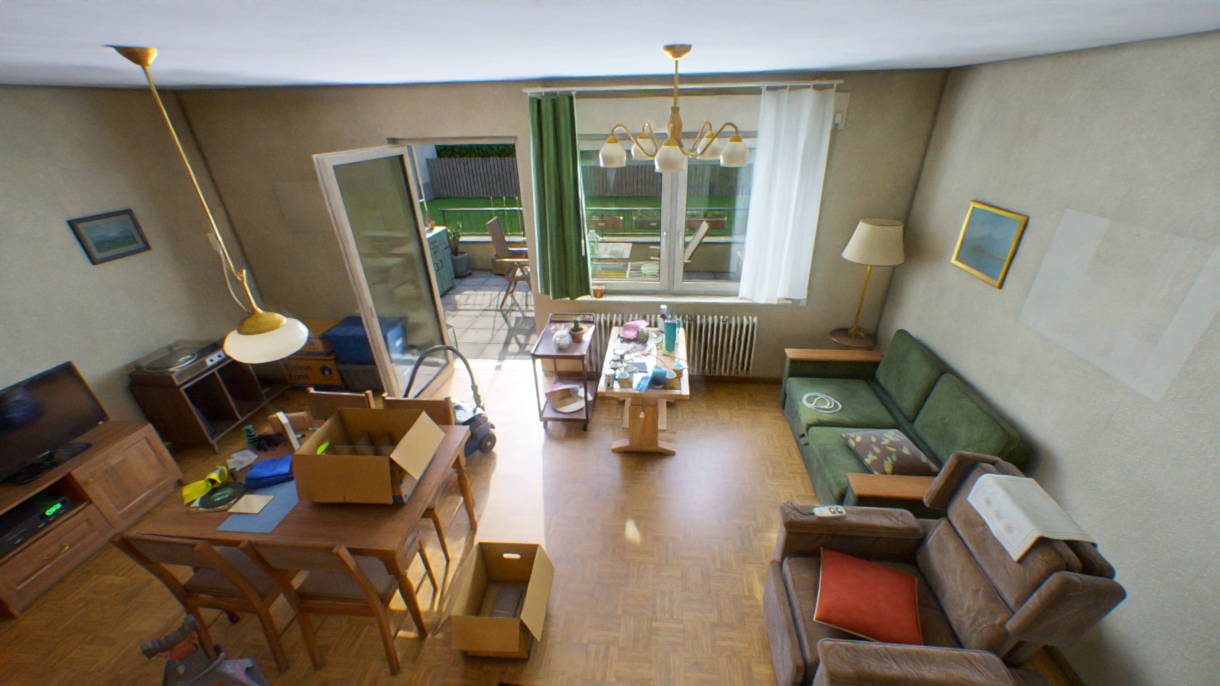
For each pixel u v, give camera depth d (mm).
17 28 1108
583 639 2302
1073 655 2083
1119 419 1903
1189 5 1153
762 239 3530
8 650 2312
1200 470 1615
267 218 4070
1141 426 1816
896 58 2370
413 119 3572
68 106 2981
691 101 3334
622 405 4110
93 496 2768
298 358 4282
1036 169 2360
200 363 3461
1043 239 2305
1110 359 1947
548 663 2206
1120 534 1886
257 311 1899
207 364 3517
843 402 3331
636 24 1241
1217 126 1591
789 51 1950
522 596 2474
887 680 1531
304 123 3659
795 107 3136
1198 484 1620
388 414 2305
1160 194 1768
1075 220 2129
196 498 2172
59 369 2747
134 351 3392
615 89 3236
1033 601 1442
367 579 1930
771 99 3283
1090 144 2064
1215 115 1598
